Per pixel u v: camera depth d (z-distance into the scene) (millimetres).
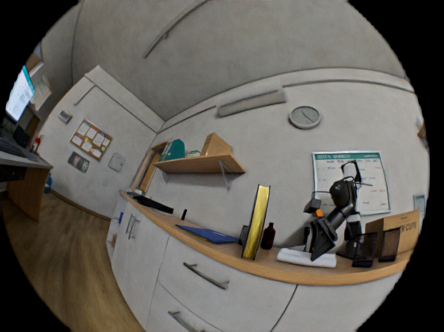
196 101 2404
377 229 117
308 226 516
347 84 581
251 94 1164
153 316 245
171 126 2658
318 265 179
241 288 221
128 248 612
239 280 238
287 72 1258
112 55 1248
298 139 800
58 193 1066
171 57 1476
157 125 3105
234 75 1643
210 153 961
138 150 2702
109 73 1715
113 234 1167
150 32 955
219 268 287
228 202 919
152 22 770
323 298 86
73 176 1412
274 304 148
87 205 1628
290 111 957
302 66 1046
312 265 193
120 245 705
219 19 771
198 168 1157
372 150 347
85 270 412
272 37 843
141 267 458
